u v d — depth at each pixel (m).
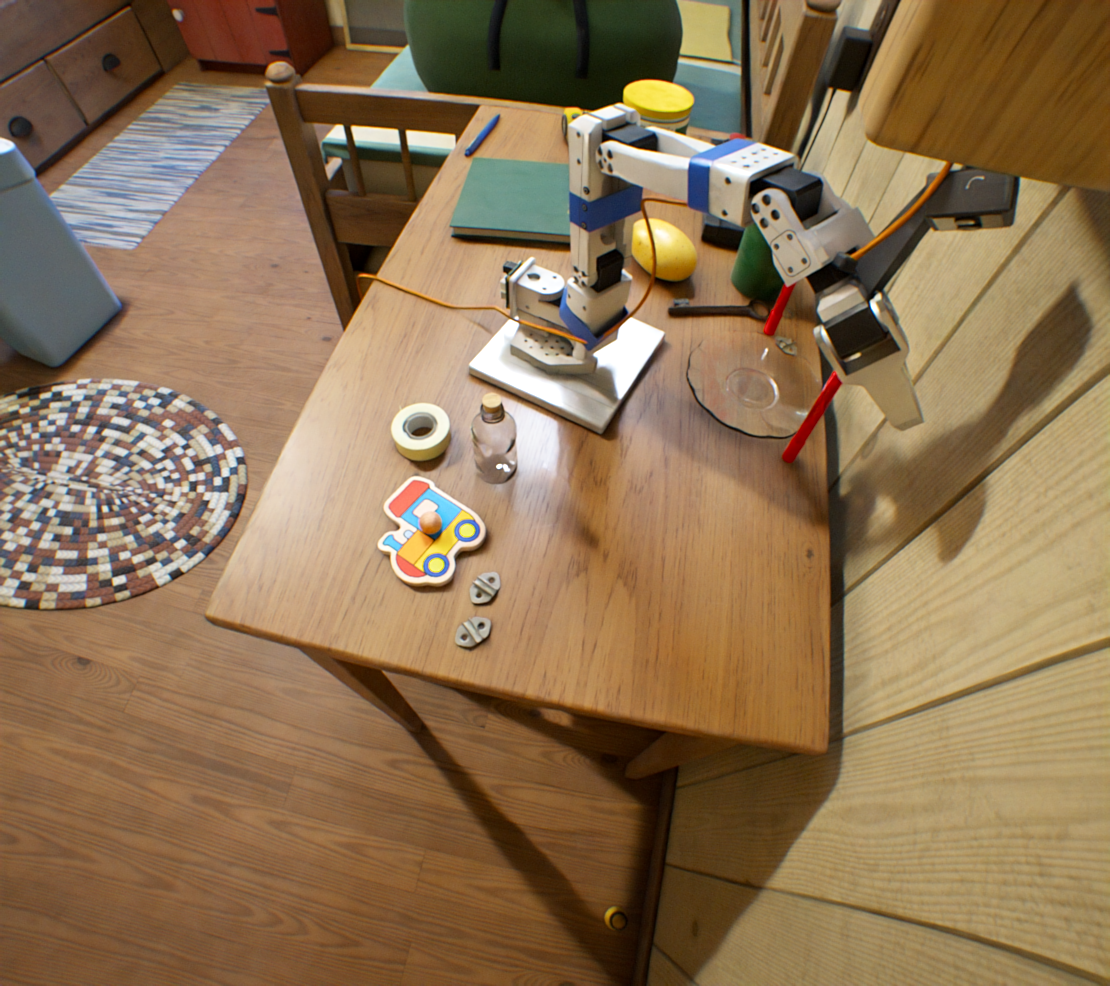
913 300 0.488
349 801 1.077
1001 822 0.274
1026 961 0.245
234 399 1.537
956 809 0.310
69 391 1.530
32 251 1.387
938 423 0.421
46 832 1.009
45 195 1.370
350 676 0.697
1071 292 0.296
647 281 0.705
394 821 1.064
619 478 0.565
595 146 0.398
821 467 0.581
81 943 0.929
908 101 0.095
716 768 0.820
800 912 0.460
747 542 0.536
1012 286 0.349
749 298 0.700
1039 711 0.267
